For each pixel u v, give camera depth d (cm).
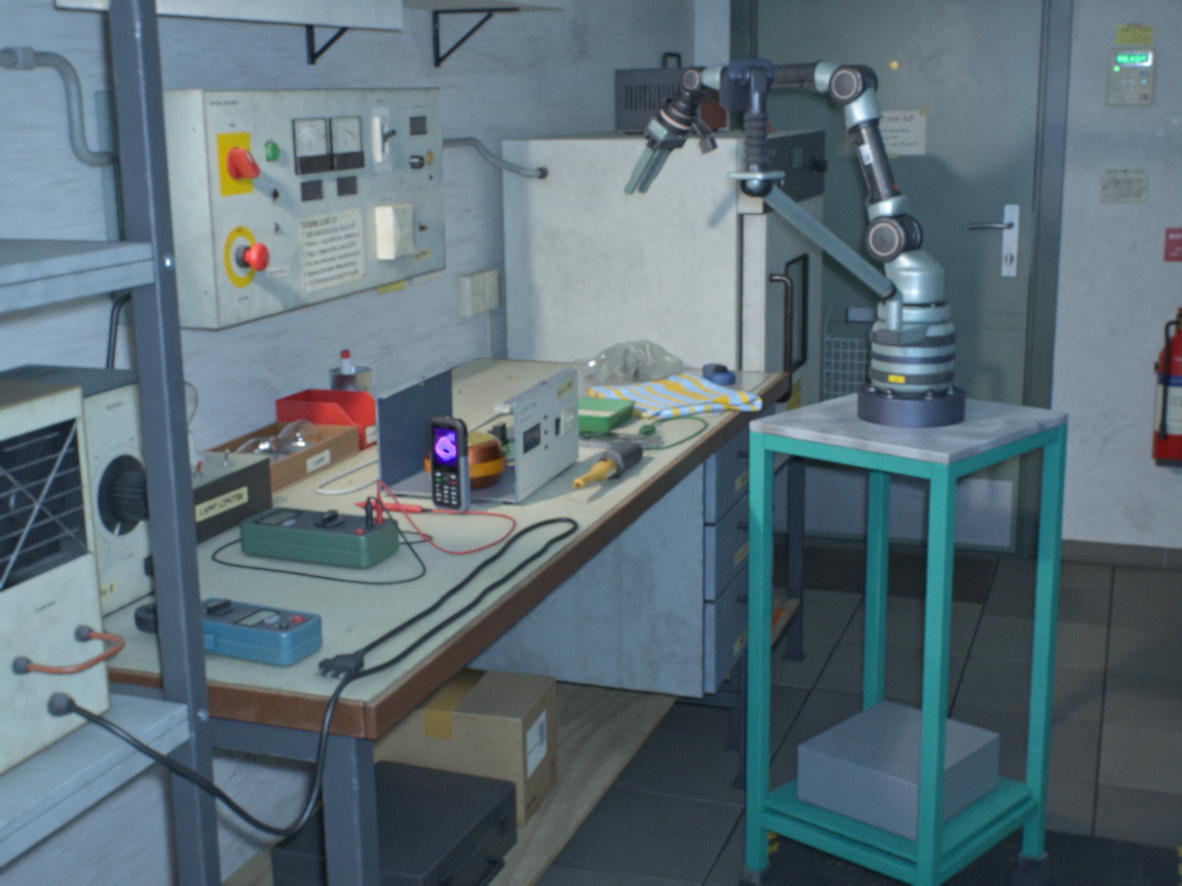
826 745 266.1
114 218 211.0
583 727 301.7
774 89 473.6
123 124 129.2
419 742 262.4
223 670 153.5
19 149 195.1
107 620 168.7
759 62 211.7
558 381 225.1
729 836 303.1
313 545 186.5
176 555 137.0
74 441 132.5
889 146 465.5
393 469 221.2
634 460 232.0
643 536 268.6
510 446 233.1
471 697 265.6
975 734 269.7
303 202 228.6
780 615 379.2
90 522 134.5
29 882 205.8
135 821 227.5
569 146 323.9
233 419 245.6
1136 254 448.2
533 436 216.0
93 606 135.6
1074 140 447.3
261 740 153.8
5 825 117.8
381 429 216.6
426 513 209.6
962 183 460.6
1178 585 449.4
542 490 220.8
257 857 252.2
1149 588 447.1
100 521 167.7
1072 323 458.5
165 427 134.4
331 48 267.5
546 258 331.1
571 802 270.0
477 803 245.9
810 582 455.1
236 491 203.6
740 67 210.9
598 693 318.6
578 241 327.8
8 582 127.0
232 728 154.7
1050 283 456.6
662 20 446.0
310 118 228.0
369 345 287.7
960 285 467.2
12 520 126.9
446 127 313.3
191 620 139.4
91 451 165.5
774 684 379.4
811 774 265.2
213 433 240.5
